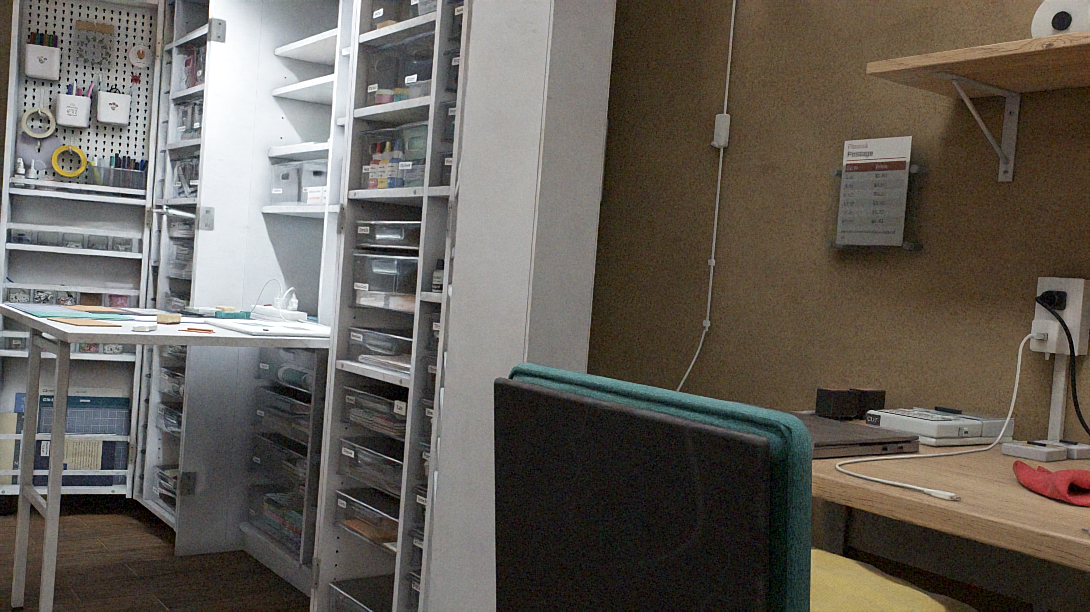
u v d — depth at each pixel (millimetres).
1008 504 1089
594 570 971
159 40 3584
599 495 958
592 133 2178
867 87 1924
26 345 3599
